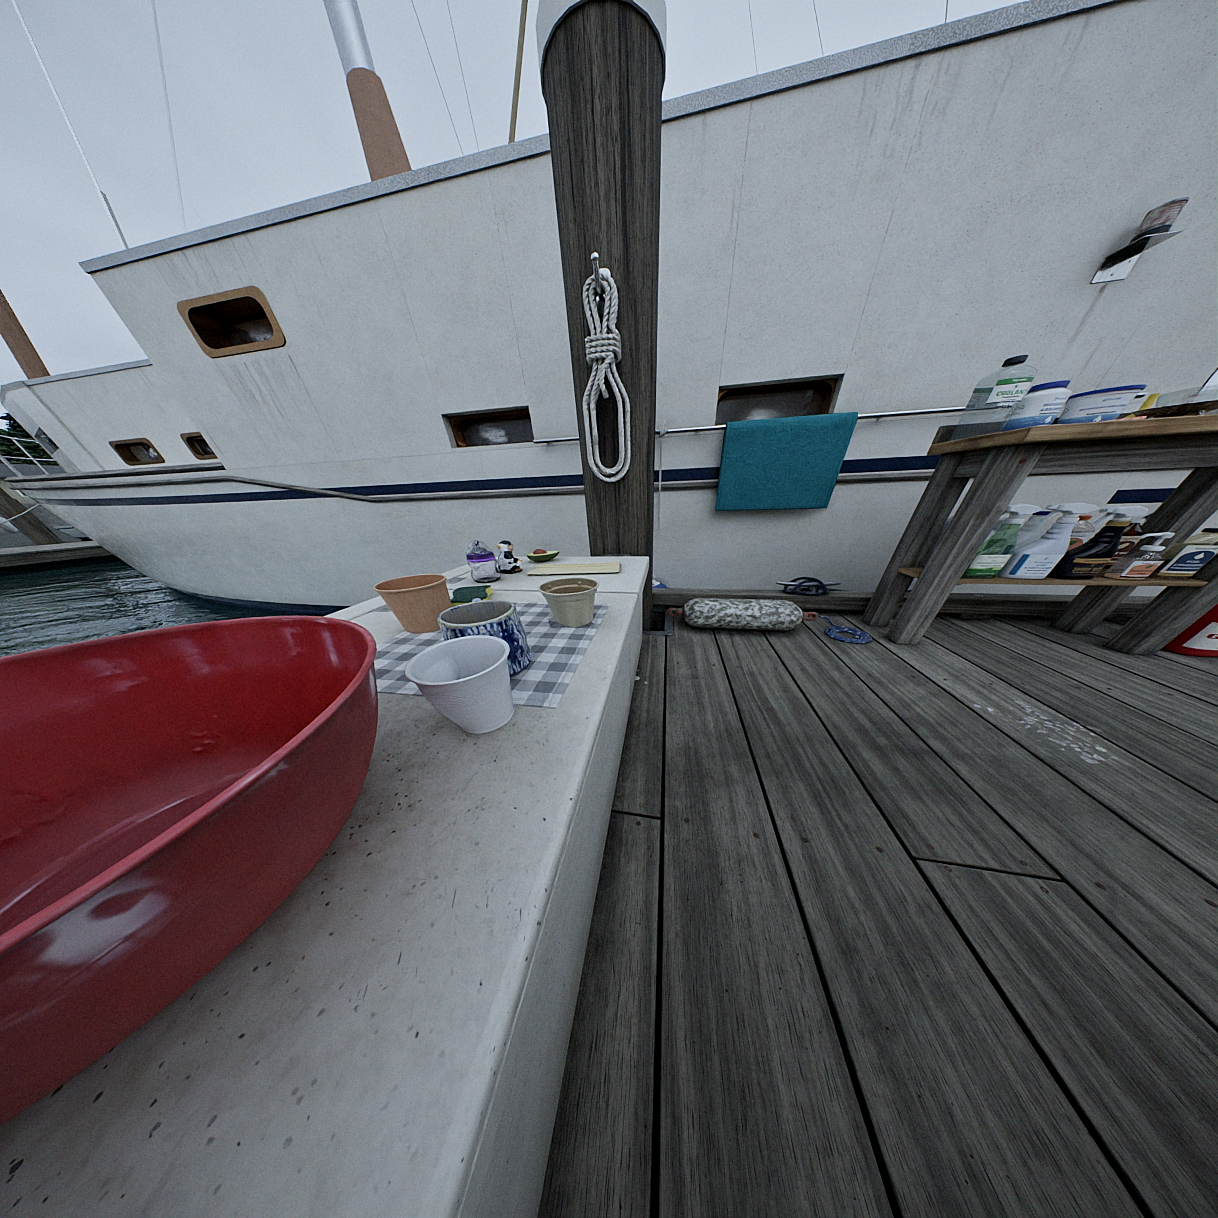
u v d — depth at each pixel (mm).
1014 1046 308
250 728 241
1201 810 514
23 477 2535
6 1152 100
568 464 1511
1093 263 931
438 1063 112
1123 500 1226
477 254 1152
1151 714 722
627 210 648
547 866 171
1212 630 896
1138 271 925
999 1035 315
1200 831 484
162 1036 120
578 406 892
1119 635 982
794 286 1060
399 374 1421
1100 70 771
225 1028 122
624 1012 338
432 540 1898
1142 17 728
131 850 184
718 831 513
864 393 1183
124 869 73
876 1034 318
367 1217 89
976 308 1019
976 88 811
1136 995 335
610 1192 251
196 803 211
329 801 138
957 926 396
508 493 1626
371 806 209
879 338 1095
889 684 867
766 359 1177
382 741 265
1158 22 729
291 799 114
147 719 217
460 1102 105
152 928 85
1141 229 860
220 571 2458
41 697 191
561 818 196
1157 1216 235
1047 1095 283
